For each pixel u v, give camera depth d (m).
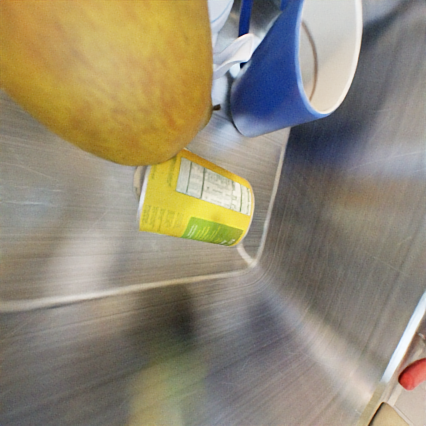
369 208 0.129
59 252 0.129
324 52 0.119
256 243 0.241
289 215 0.203
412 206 0.108
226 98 0.162
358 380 0.122
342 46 0.108
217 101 0.159
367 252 0.129
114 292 0.156
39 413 0.081
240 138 0.182
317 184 0.171
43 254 0.124
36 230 0.119
